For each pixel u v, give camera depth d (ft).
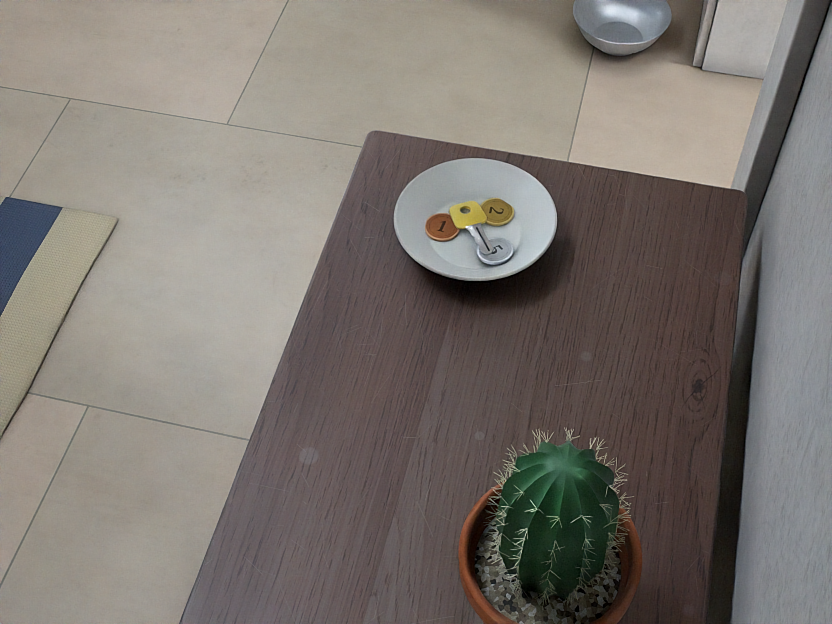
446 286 2.444
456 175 2.557
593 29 6.913
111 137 6.454
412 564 2.060
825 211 1.902
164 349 5.561
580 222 2.548
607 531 1.620
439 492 2.147
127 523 5.000
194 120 6.527
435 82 6.688
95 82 6.736
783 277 2.212
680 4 7.087
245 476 2.174
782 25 2.565
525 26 6.981
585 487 1.570
